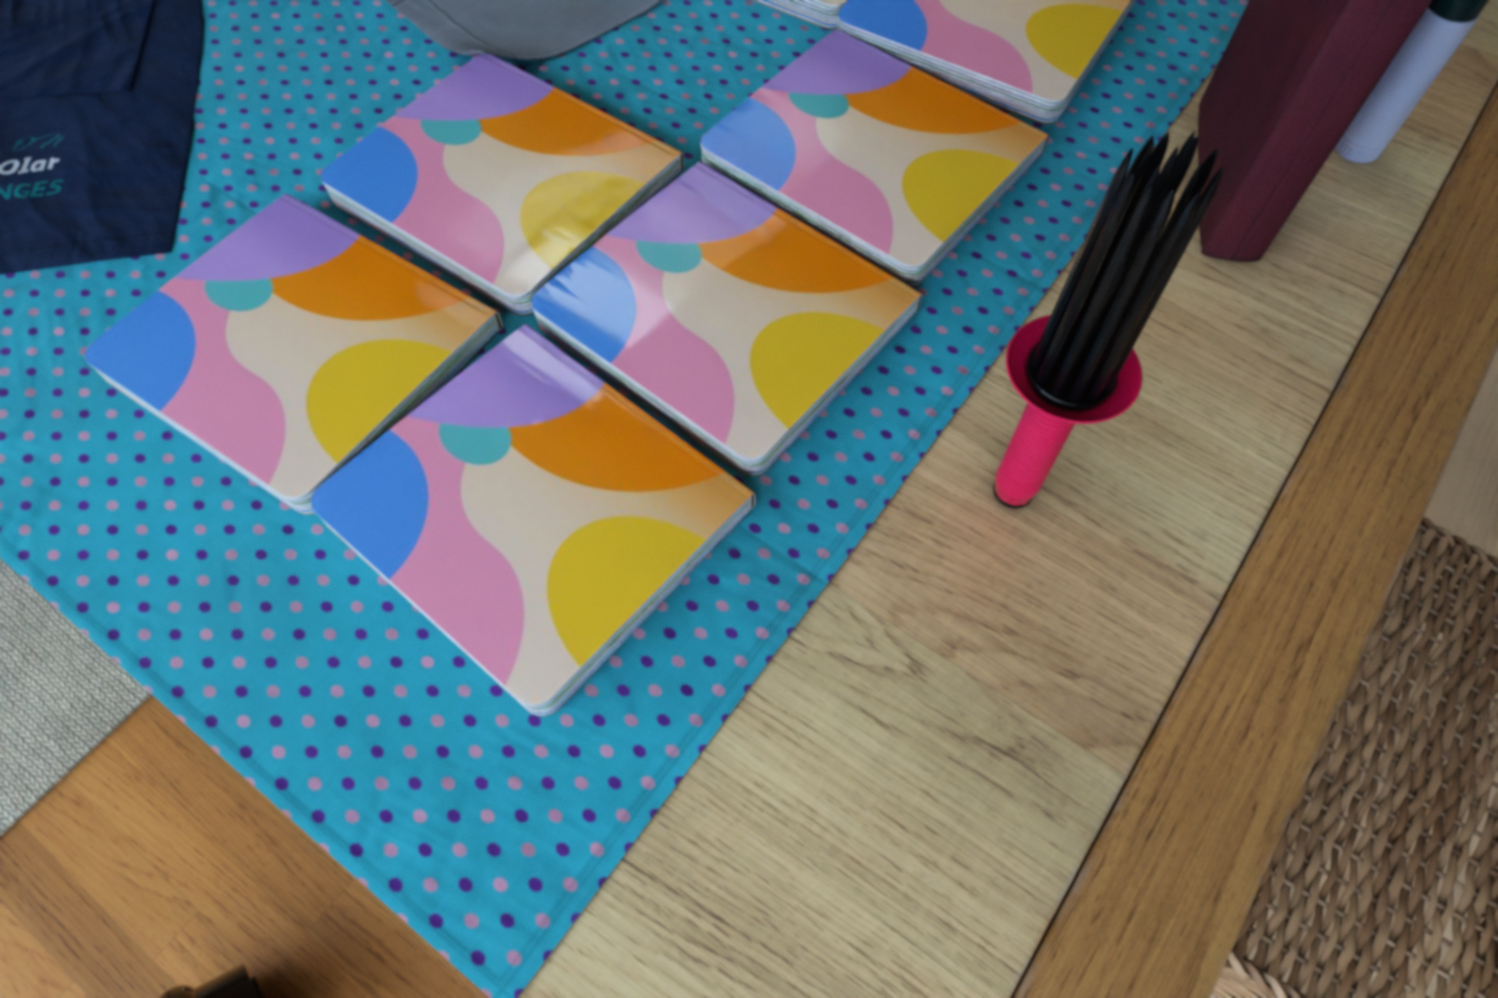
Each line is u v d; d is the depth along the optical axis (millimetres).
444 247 594
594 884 438
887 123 649
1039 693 482
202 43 717
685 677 484
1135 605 505
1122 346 395
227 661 488
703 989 419
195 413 535
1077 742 471
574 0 738
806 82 669
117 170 651
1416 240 629
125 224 627
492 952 424
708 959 425
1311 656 492
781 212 614
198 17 728
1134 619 501
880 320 570
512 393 545
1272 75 549
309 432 530
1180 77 700
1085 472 543
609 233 601
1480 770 973
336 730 471
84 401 564
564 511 507
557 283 580
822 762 466
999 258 617
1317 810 733
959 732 473
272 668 486
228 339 561
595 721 474
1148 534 525
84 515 528
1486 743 756
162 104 682
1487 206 642
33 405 562
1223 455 549
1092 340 428
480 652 469
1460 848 722
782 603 504
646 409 562
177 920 694
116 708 765
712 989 419
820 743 470
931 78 675
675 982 420
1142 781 461
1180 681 489
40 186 644
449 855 444
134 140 665
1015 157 636
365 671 486
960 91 669
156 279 608
